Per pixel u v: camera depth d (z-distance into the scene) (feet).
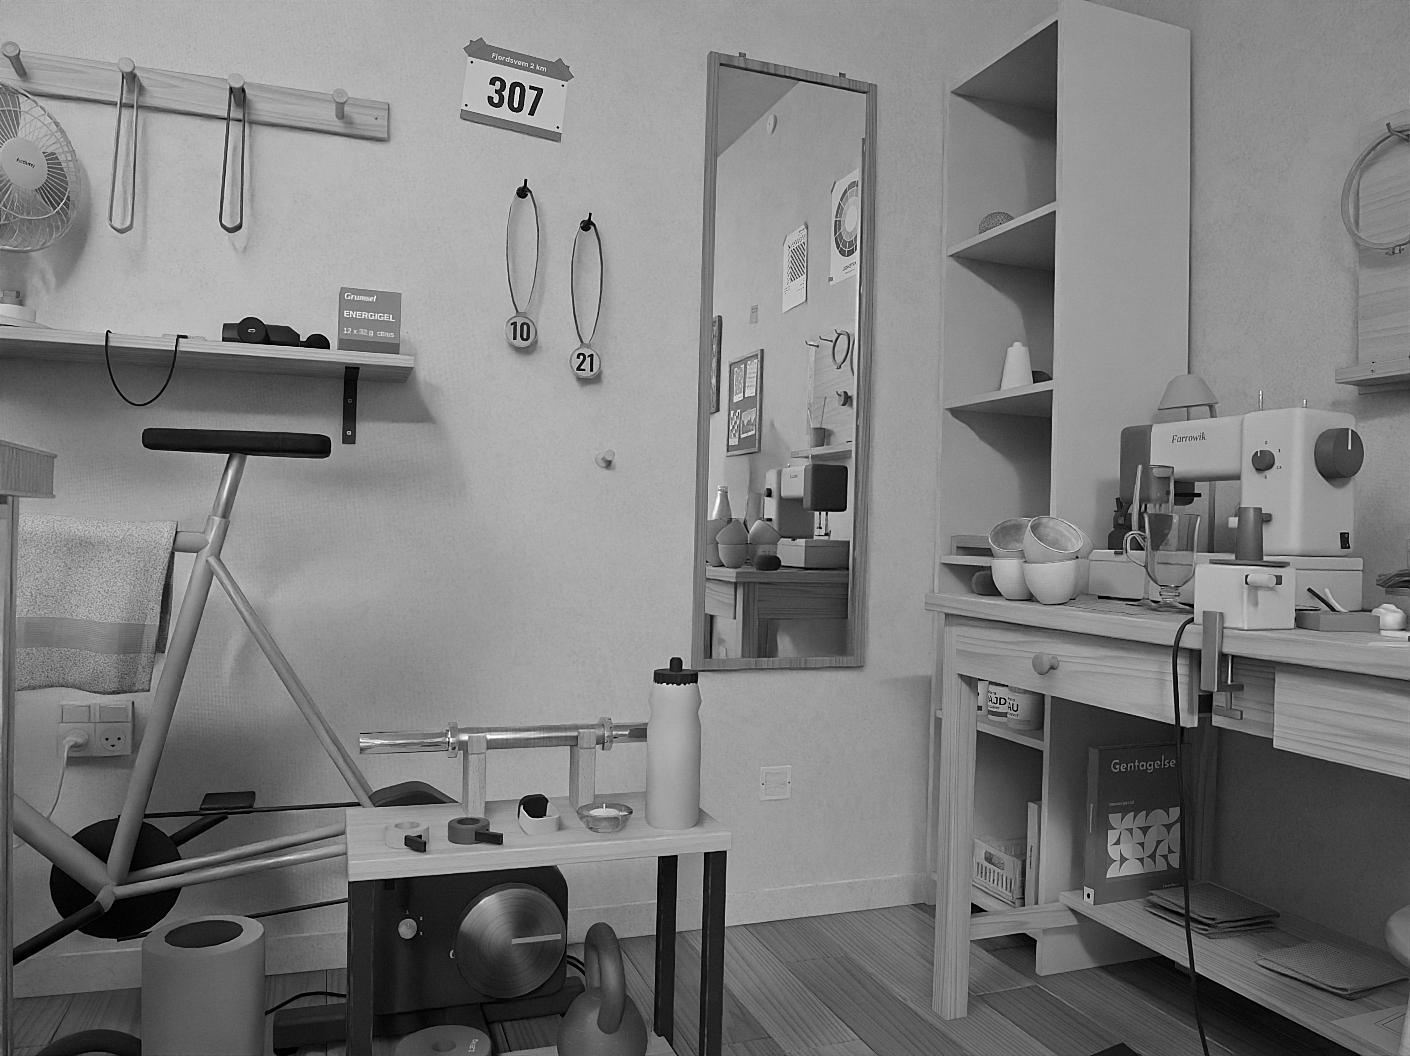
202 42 6.005
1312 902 5.876
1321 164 5.947
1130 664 4.526
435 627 6.502
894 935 7.075
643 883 6.988
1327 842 5.802
